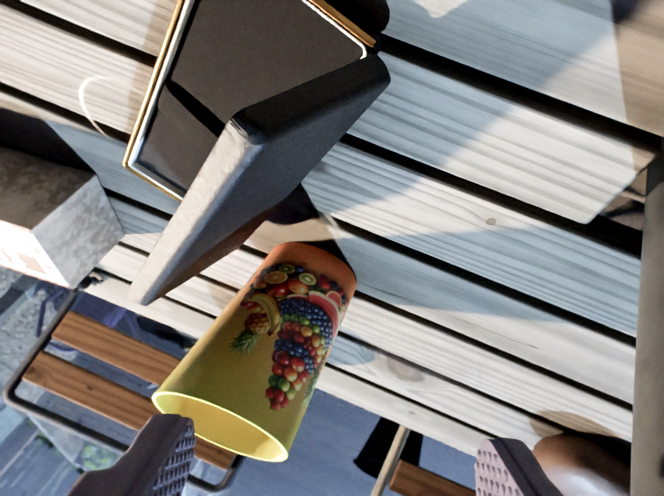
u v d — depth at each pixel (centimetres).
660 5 17.4
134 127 29.5
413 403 48.4
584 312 30.1
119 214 40.3
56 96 31.9
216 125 27.8
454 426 48.7
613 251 25.9
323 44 21.9
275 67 23.6
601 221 26.7
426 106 23.2
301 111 17.0
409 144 25.2
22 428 639.3
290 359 29.0
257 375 27.6
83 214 37.1
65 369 86.8
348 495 257.9
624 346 31.3
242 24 22.5
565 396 37.9
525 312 32.1
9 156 37.5
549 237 26.7
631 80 19.5
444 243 29.7
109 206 39.3
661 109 19.9
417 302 35.3
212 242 25.2
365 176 27.8
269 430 26.8
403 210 28.8
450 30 20.3
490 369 38.7
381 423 239.5
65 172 36.7
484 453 15.5
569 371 35.3
